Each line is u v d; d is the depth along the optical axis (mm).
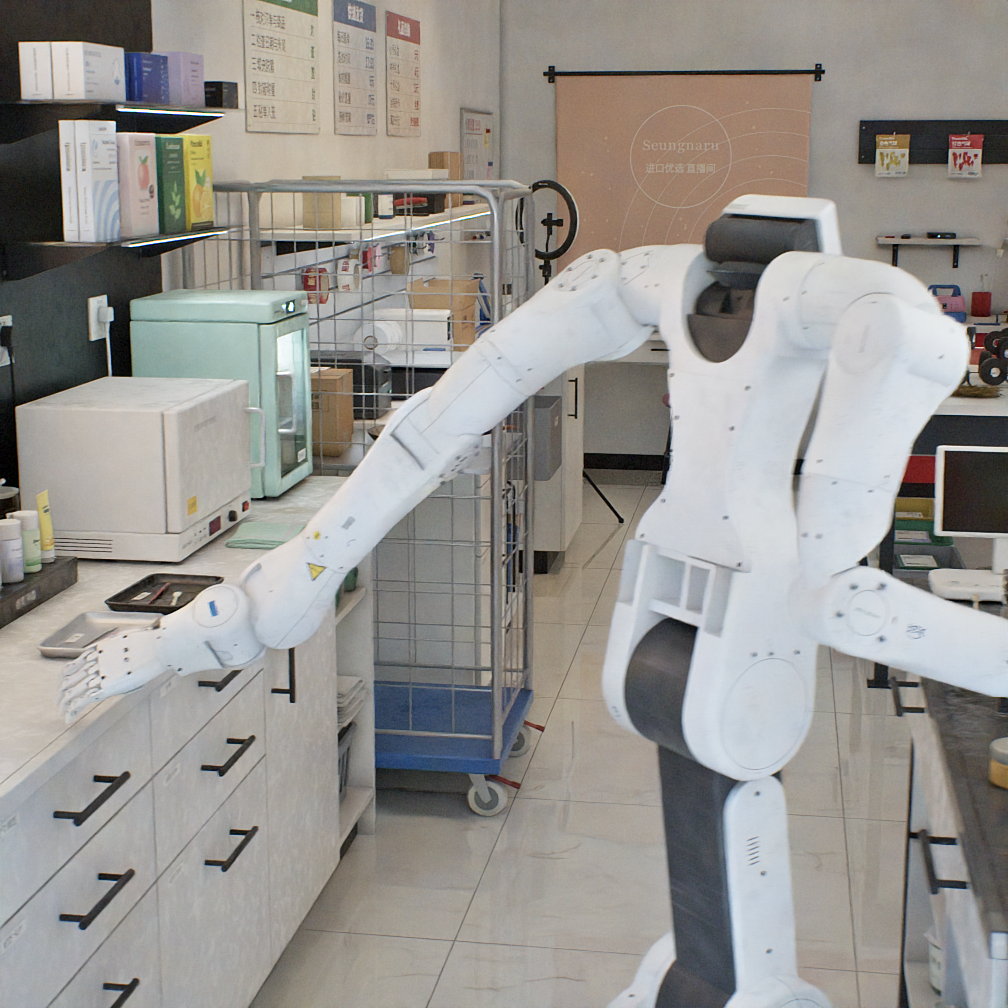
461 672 4705
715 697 1850
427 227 6677
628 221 8319
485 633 4760
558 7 8254
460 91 7370
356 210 4920
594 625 5832
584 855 3940
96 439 3052
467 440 2049
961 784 2025
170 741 2595
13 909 2073
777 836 1982
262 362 3573
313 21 5057
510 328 2037
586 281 2045
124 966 2439
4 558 2763
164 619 2164
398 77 6175
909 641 1697
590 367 8570
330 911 3652
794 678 1907
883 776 4435
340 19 5358
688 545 1923
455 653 4697
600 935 3541
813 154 8195
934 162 8092
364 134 5708
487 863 3896
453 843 4008
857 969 3396
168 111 3295
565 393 6386
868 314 1695
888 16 8018
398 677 4738
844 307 1732
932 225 8169
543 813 4188
